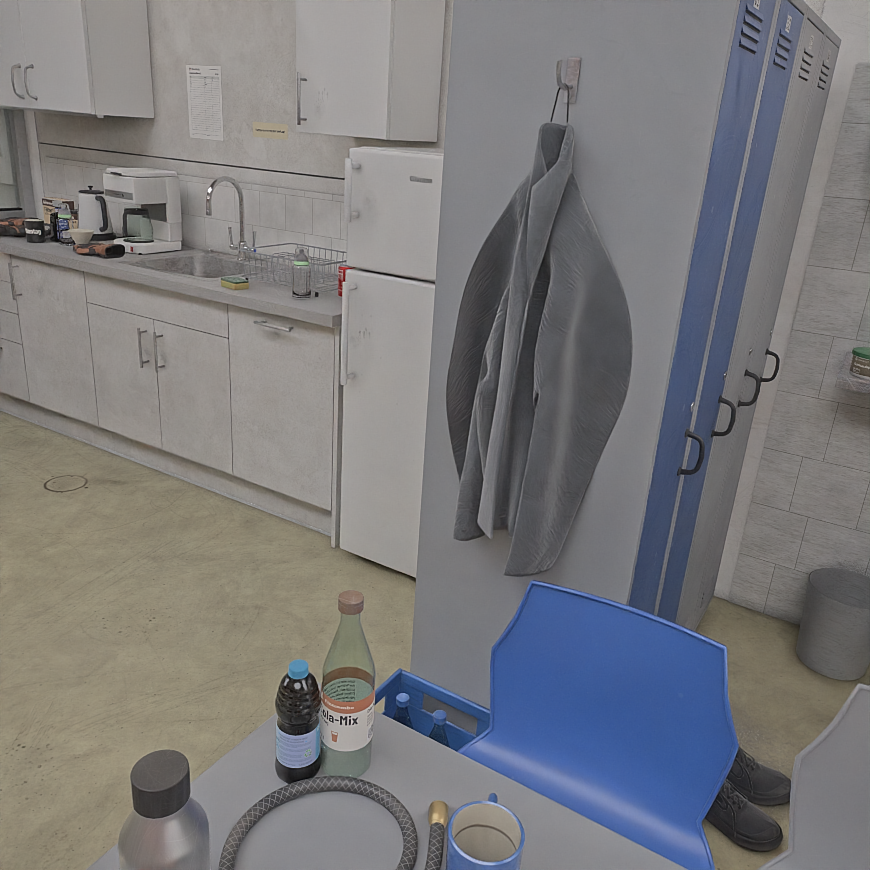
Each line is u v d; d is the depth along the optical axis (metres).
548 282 1.441
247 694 2.233
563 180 1.351
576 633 1.363
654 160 1.332
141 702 2.179
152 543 2.972
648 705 1.321
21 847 1.742
